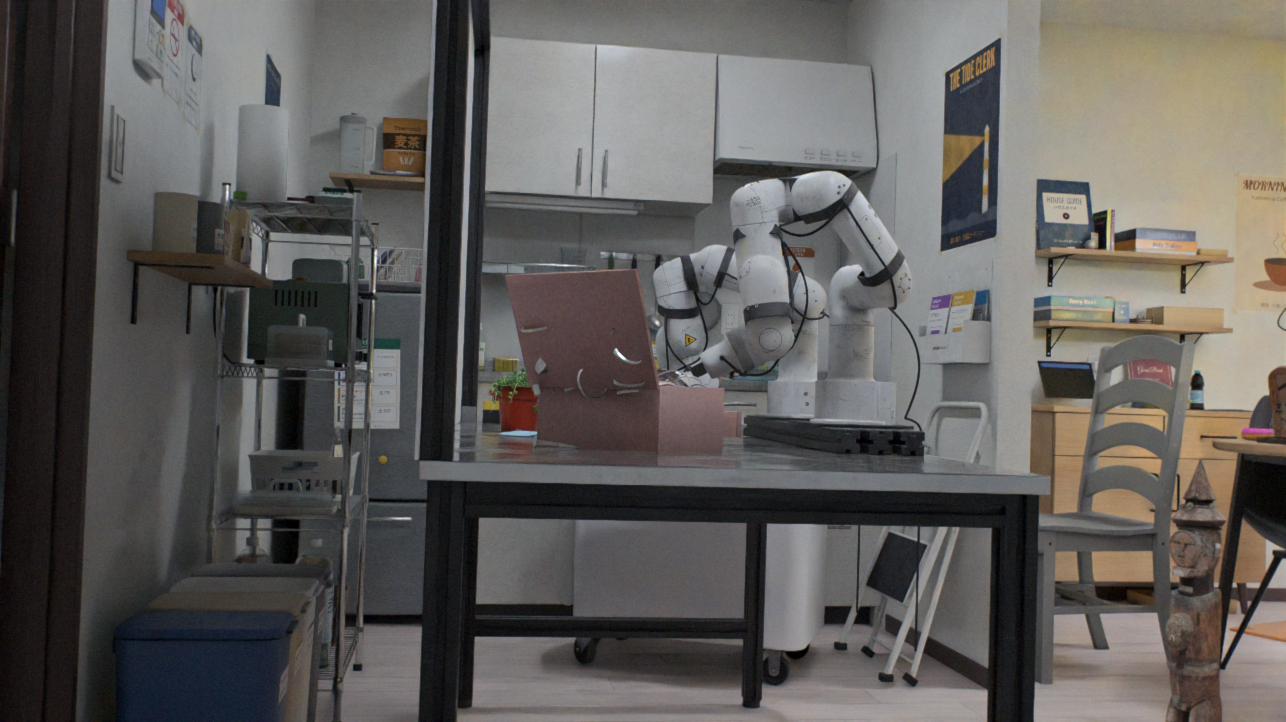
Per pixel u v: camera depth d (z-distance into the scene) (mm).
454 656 1454
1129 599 4868
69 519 1893
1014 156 3388
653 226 4695
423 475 1445
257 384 3300
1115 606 3522
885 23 4398
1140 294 5003
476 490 1462
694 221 4718
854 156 4385
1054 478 4548
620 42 4698
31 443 1887
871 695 3242
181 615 2090
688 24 4740
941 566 3380
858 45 4697
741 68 4412
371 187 4519
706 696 3173
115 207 2050
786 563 3282
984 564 3410
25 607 1881
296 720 2380
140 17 2118
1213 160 5067
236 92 3069
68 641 1889
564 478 1465
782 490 1507
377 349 3932
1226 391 5052
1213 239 5059
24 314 1890
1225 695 3374
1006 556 1540
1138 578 4589
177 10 2423
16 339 1888
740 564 3320
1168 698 3318
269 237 3315
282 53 3787
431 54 1459
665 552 3384
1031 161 3395
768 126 4359
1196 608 2509
